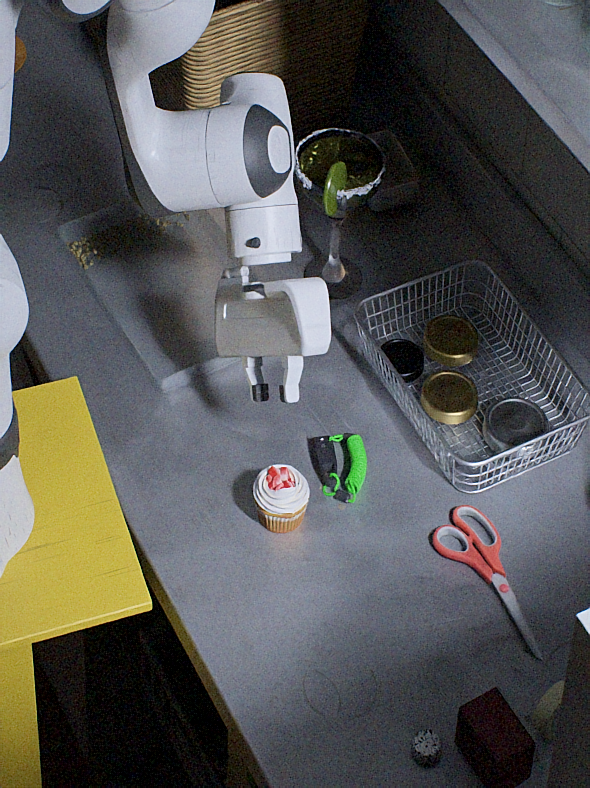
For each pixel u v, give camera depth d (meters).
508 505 2.272
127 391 2.375
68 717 3.155
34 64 2.822
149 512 2.242
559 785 1.547
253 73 2.170
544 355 2.448
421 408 2.287
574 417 2.350
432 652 2.121
